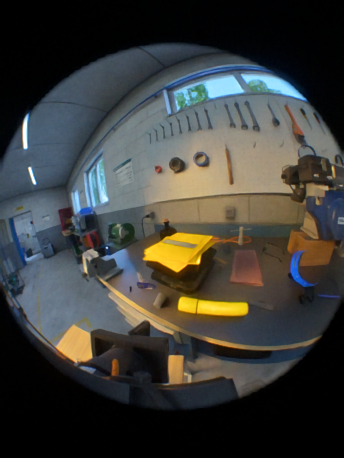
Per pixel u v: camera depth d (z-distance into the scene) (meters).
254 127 0.430
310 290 0.139
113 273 0.484
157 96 0.674
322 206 0.168
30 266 1.903
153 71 0.478
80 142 1.513
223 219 0.801
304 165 0.173
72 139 1.282
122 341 0.077
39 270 1.781
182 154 0.782
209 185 0.760
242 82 0.324
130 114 0.898
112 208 1.552
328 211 0.149
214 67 0.288
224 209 0.776
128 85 0.638
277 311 0.175
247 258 0.455
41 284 1.248
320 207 0.175
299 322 0.101
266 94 0.255
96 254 0.444
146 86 0.655
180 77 0.479
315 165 0.136
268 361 0.200
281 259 0.374
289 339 0.081
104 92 0.615
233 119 0.495
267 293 0.249
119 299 0.557
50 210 3.026
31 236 3.789
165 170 0.903
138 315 0.449
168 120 0.723
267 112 0.339
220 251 0.594
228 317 0.223
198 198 0.856
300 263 0.279
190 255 0.315
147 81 0.615
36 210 2.429
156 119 0.787
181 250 0.348
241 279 0.342
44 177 1.948
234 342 0.149
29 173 1.222
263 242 0.575
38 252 3.445
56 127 0.733
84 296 1.245
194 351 0.436
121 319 0.949
